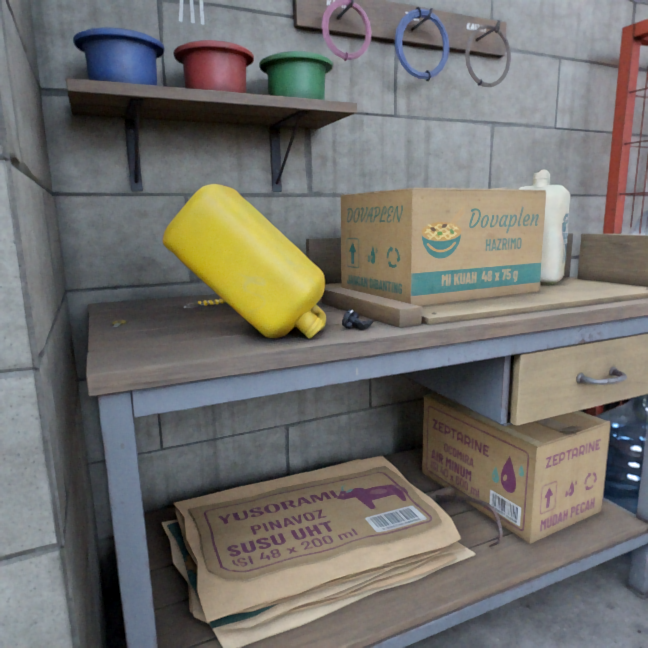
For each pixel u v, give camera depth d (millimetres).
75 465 856
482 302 996
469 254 1001
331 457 1516
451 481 1354
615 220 1611
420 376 1200
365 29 1244
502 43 1474
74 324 1158
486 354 884
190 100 973
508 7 1485
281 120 1186
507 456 1168
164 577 1057
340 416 1505
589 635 1135
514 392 951
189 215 705
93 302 1166
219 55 1017
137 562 688
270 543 1048
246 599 900
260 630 910
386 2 1304
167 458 1308
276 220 1312
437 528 1103
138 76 969
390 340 785
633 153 1819
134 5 1092
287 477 1324
